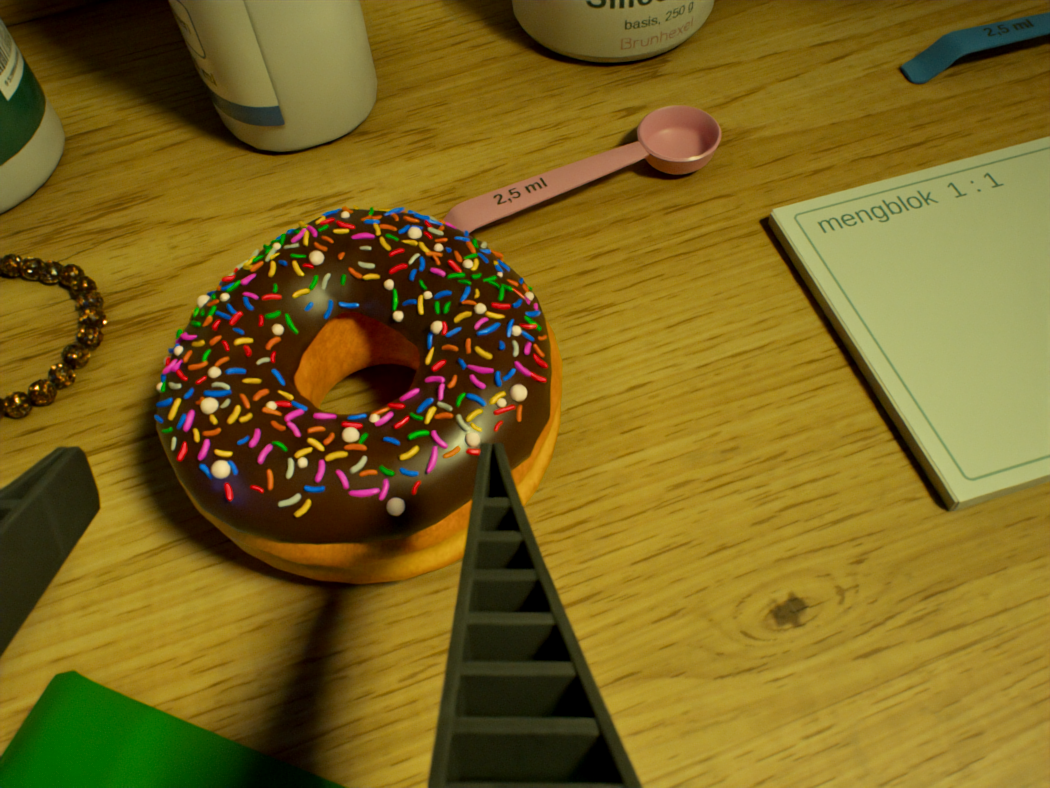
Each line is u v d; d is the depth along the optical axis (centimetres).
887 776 20.1
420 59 35.2
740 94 33.0
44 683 22.3
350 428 20.3
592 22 32.5
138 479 25.4
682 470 24.6
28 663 22.6
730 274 28.3
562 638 12.1
